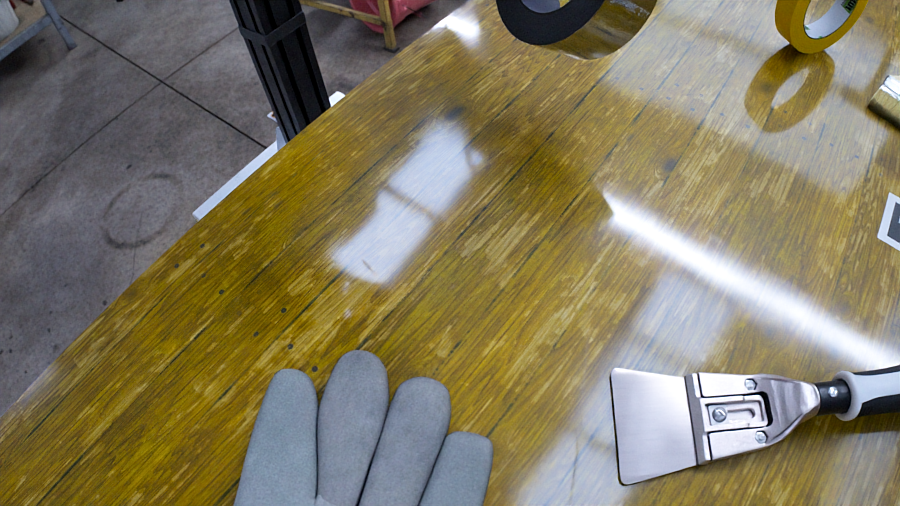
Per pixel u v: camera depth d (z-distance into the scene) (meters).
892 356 0.297
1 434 0.321
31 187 1.719
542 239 0.380
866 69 0.465
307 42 0.673
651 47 0.501
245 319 0.364
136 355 0.354
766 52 0.487
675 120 0.438
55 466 0.307
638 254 0.365
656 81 0.470
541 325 0.342
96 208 1.606
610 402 0.308
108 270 1.449
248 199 0.430
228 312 0.369
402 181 0.424
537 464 0.291
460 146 0.441
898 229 0.352
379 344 0.345
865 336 0.308
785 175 0.394
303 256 0.391
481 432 0.306
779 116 0.433
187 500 0.292
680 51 0.494
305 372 0.338
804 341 0.313
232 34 2.122
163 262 0.401
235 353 0.349
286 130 0.789
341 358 0.327
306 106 0.728
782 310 0.328
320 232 0.403
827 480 0.261
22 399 0.338
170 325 0.366
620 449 0.287
